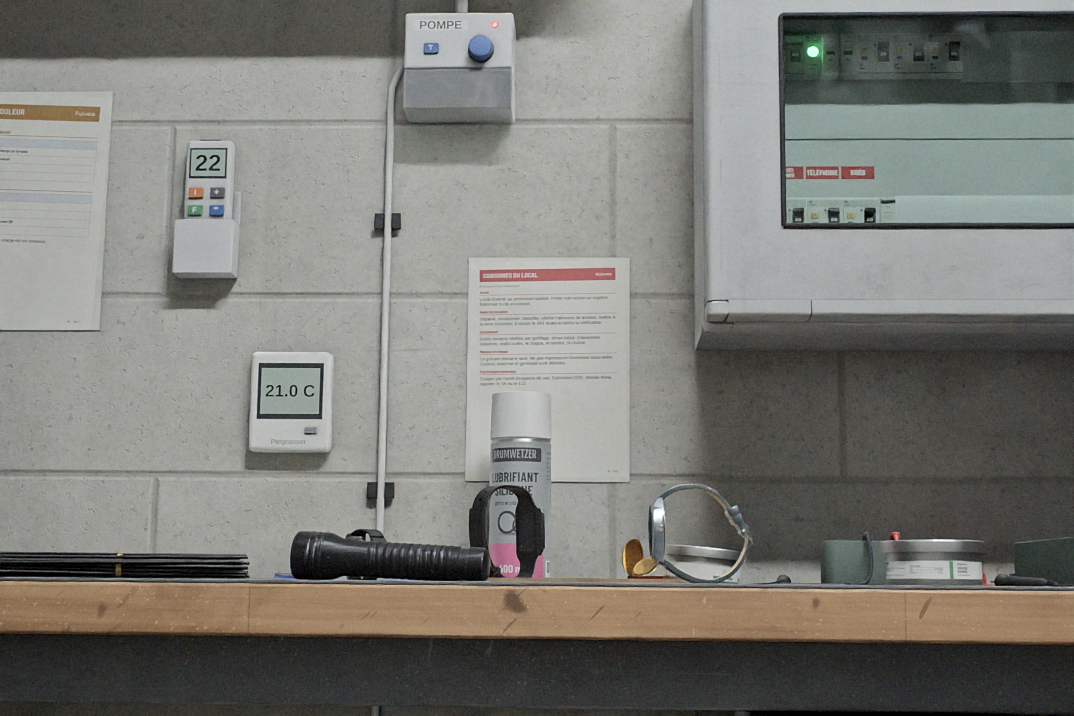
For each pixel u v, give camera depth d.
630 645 1.110
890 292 1.477
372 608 1.077
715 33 1.526
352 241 1.708
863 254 1.484
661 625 1.067
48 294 1.711
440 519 1.655
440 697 1.109
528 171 1.713
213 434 1.680
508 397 1.569
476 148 1.720
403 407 1.676
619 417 1.662
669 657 1.107
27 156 1.738
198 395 1.688
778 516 1.640
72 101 1.746
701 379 1.667
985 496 1.635
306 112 1.735
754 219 1.494
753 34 1.524
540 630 1.070
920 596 1.063
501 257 1.698
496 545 1.551
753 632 1.064
